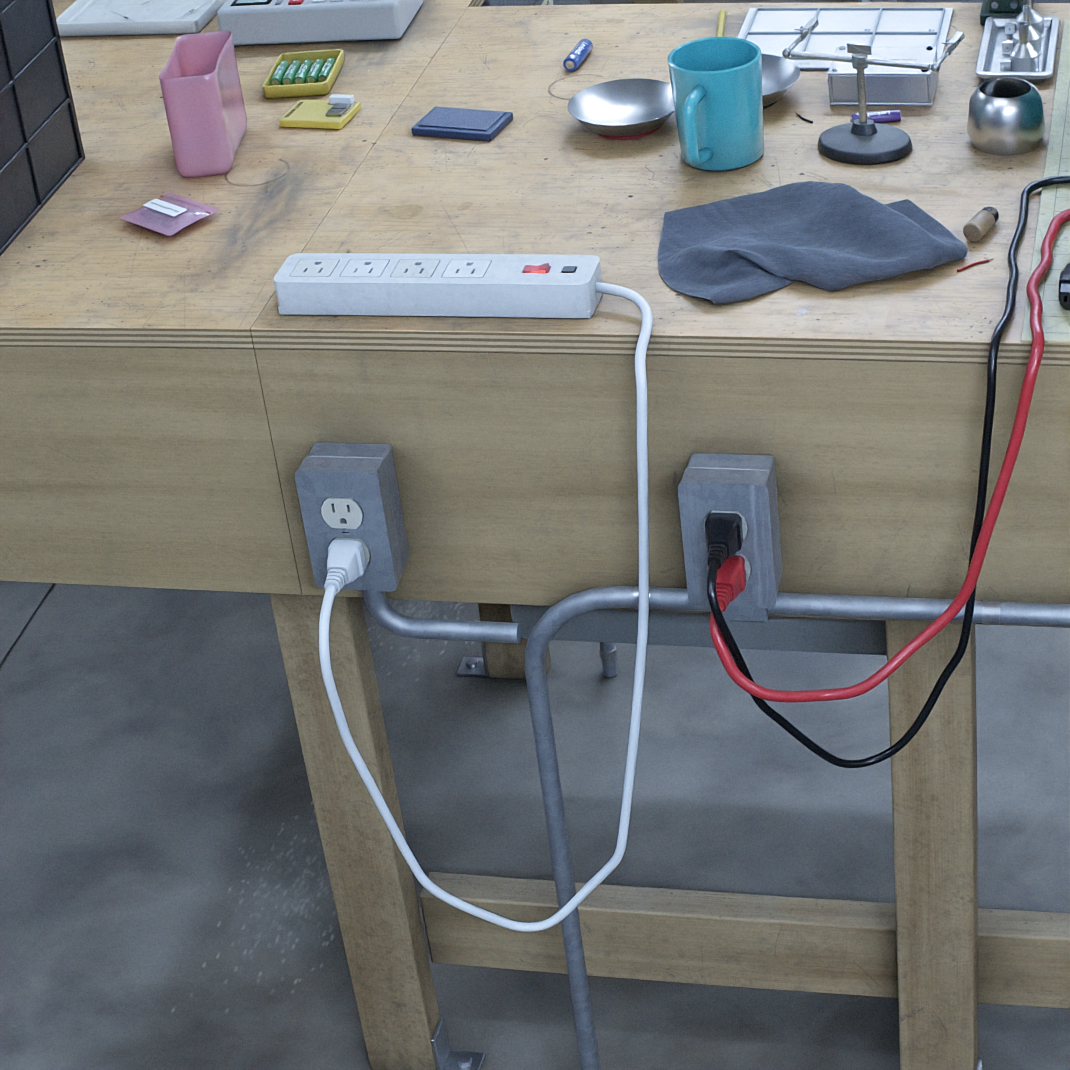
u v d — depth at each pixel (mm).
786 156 2155
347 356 1991
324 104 2346
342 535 2031
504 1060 2482
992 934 2252
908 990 2260
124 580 2177
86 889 2776
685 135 2090
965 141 2144
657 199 2111
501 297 1951
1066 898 2583
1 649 3197
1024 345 1843
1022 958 2259
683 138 2144
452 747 2922
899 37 2345
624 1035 2493
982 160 2109
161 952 2674
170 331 2017
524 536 2049
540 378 1960
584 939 2371
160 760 2962
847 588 2004
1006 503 1924
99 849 2833
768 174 2129
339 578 2001
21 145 2202
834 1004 2495
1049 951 2246
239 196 2213
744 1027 2483
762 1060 2441
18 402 2094
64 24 2601
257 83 2432
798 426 1930
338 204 2174
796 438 1936
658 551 2027
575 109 2242
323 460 2017
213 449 2074
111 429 2087
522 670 3009
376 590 2055
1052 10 2375
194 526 2124
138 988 2629
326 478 2003
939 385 1880
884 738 2844
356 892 2352
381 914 2360
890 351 1873
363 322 1984
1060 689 2881
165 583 2168
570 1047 2488
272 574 2134
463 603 3168
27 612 3262
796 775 2807
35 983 2652
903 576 1984
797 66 2259
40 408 2092
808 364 1897
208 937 2687
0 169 2165
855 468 1939
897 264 1932
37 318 2058
